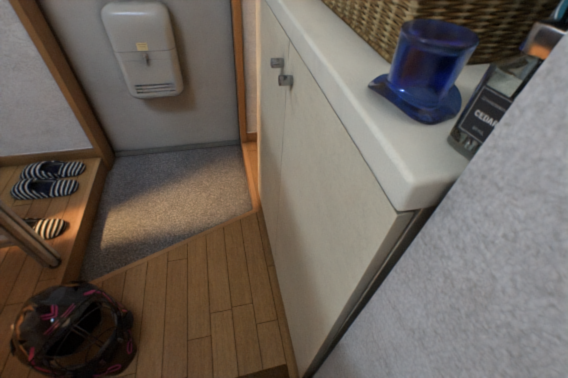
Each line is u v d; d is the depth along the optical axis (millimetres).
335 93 300
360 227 304
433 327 235
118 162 1609
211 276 1080
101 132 1493
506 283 165
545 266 143
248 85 1396
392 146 218
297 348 806
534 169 142
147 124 1558
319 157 409
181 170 1591
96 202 1380
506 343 170
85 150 1444
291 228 674
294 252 674
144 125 1558
